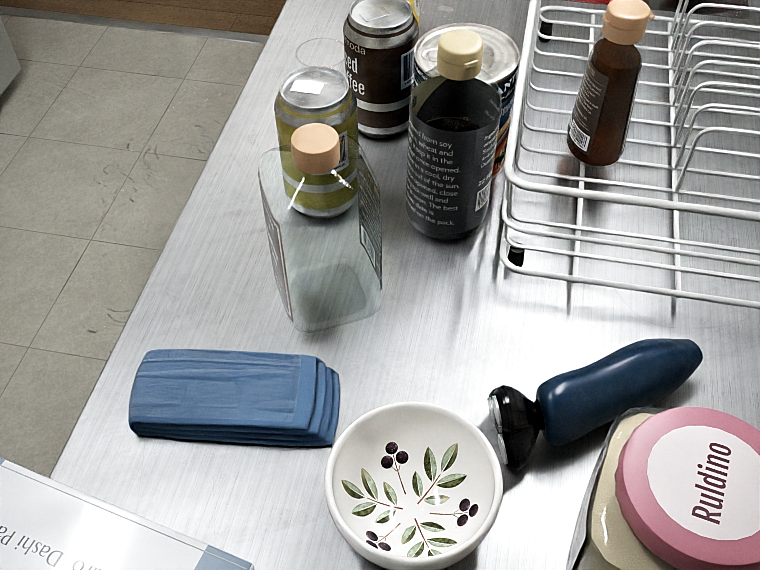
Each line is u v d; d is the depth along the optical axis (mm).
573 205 743
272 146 797
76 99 2218
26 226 1918
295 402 589
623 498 452
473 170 654
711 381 623
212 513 559
